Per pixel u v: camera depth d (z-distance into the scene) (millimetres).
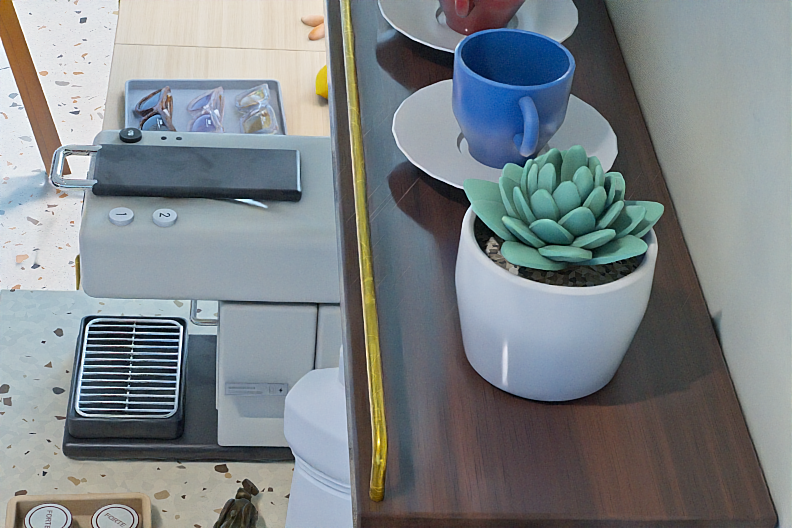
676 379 742
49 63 3600
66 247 3086
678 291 794
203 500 1363
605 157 854
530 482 683
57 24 3736
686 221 835
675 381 741
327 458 1138
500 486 680
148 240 1258
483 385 729
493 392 726
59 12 3779
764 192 713
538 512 670
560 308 682
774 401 693
